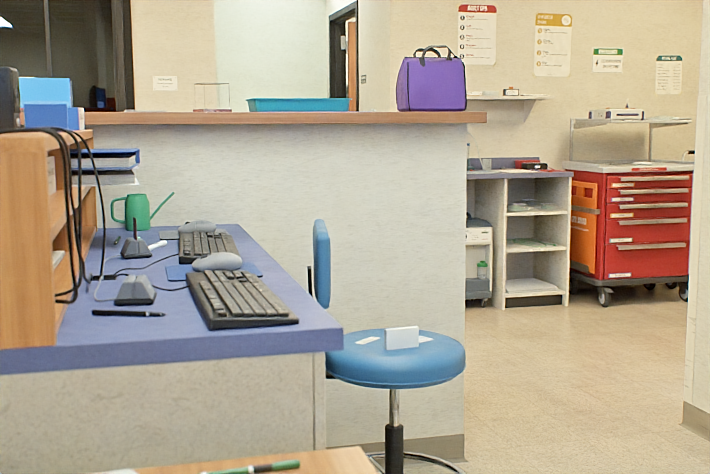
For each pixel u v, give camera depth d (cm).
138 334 134.4
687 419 346.1
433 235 299.7
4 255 124.3
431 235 299.5
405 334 216.3
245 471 119.5
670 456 316.8
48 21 522.6
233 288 158.9
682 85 631.3
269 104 277.6
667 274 577.3
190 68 543.2
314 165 286.1
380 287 297.3
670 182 569.1
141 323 141.8
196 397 134.0
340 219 290.6
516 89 583.9
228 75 745.4
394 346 215.6
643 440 332.7
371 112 280.4
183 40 540.0
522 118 603.4
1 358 125.9
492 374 419.9
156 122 264.0
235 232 259.2
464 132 297.7
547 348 467.6
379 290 297.3
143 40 534.1
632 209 564.6
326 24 760.1
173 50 539.3
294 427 138.6
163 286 173.9
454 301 304.8
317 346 137.6
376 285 296.8
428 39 579.3
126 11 528.4
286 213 285.8
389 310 299.1
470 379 411.9
